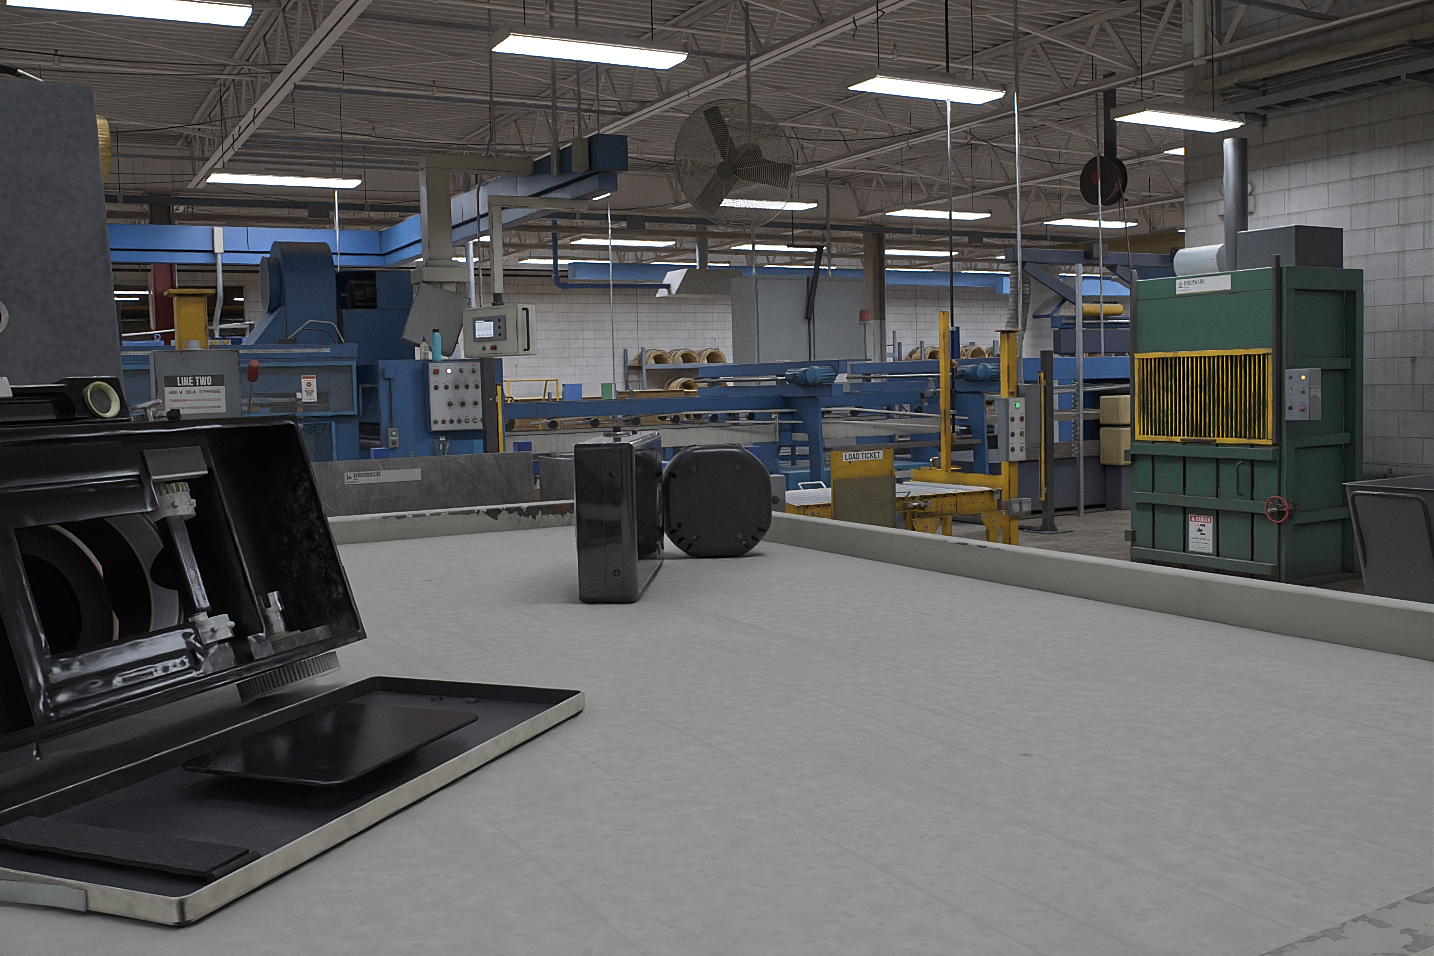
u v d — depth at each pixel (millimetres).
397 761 239
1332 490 9302
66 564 262
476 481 5117
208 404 3326
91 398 250
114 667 236
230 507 303
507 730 259
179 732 265
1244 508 9096
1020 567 425
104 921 169
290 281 10465
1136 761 229
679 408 12238
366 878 183
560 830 202
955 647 331
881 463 4180
